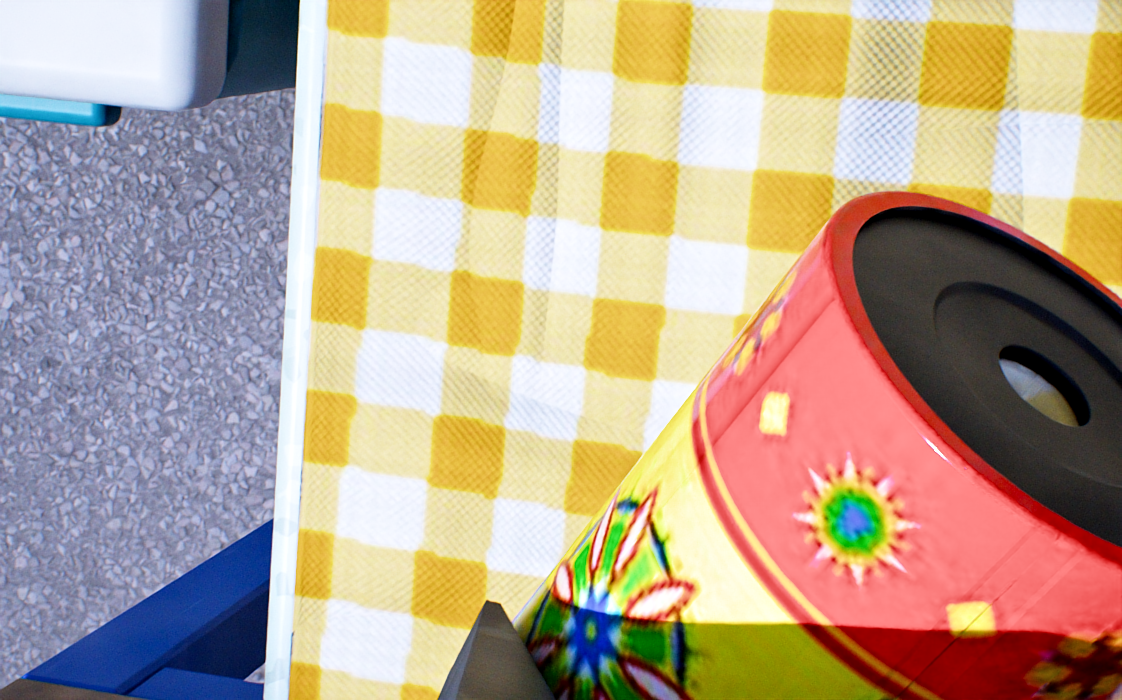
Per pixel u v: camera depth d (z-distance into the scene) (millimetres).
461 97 282
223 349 1123
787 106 271
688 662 158
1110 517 147
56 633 1178
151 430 1142
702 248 278
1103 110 262
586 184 280
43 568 1173
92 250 1131
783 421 150
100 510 1158
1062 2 261
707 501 157
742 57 272
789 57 270
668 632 160
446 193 285
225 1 785
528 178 282
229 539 1142
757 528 152
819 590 149
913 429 141
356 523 297
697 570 157
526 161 281
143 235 1122
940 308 159
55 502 1164
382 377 292
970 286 164
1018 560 141
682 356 281
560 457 288
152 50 766
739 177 275
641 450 285
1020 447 147
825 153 271
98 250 1130
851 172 271
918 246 164
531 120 280
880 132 269
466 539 293
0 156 1135
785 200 274
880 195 165
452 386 290
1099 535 144
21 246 1141
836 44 269
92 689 441
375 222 288
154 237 1121
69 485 1160
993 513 140
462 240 286
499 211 284
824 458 147
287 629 304
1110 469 154
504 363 287
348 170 288
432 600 296
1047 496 144
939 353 152
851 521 146
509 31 279
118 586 1163
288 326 296
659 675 161
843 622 149
